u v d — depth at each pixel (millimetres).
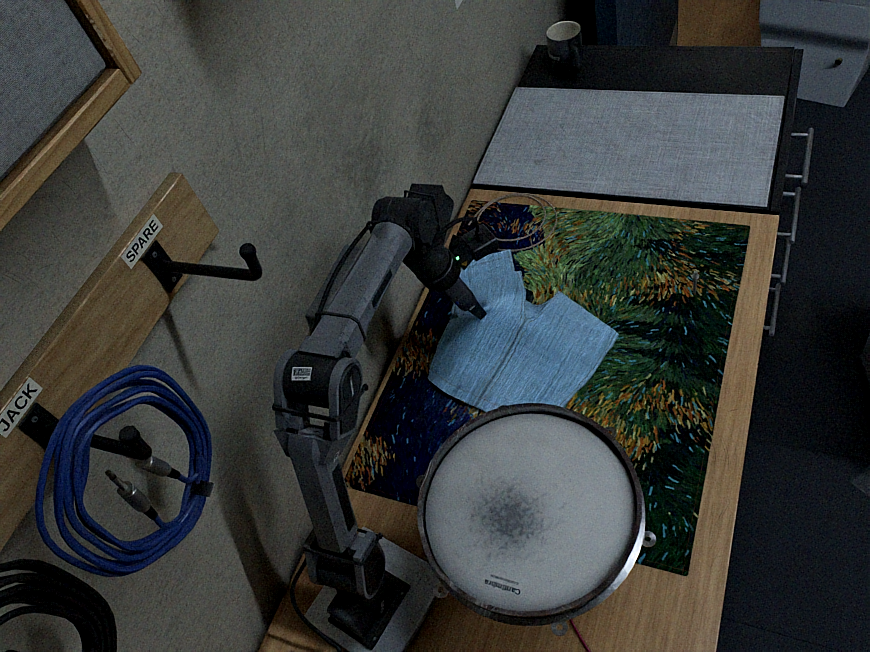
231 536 1000
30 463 671
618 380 1200
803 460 1963
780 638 1724
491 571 867
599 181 1485
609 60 1720
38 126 545
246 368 974
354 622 984
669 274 1307
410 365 1313
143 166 763
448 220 1075
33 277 665
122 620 834
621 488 893
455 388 1242
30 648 723
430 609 1046
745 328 1207
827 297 2247
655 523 1047
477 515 913
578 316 1259
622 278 1322
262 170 943
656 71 1657
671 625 964
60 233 684
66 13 553
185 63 795
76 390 705
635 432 1139
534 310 1298
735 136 1476
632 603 991
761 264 1277
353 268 917
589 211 1442
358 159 1158
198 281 865
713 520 1033
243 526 1022
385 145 1232
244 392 978
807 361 2133
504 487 927
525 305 1289
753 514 1907
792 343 2179
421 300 1401
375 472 1198
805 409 2047
